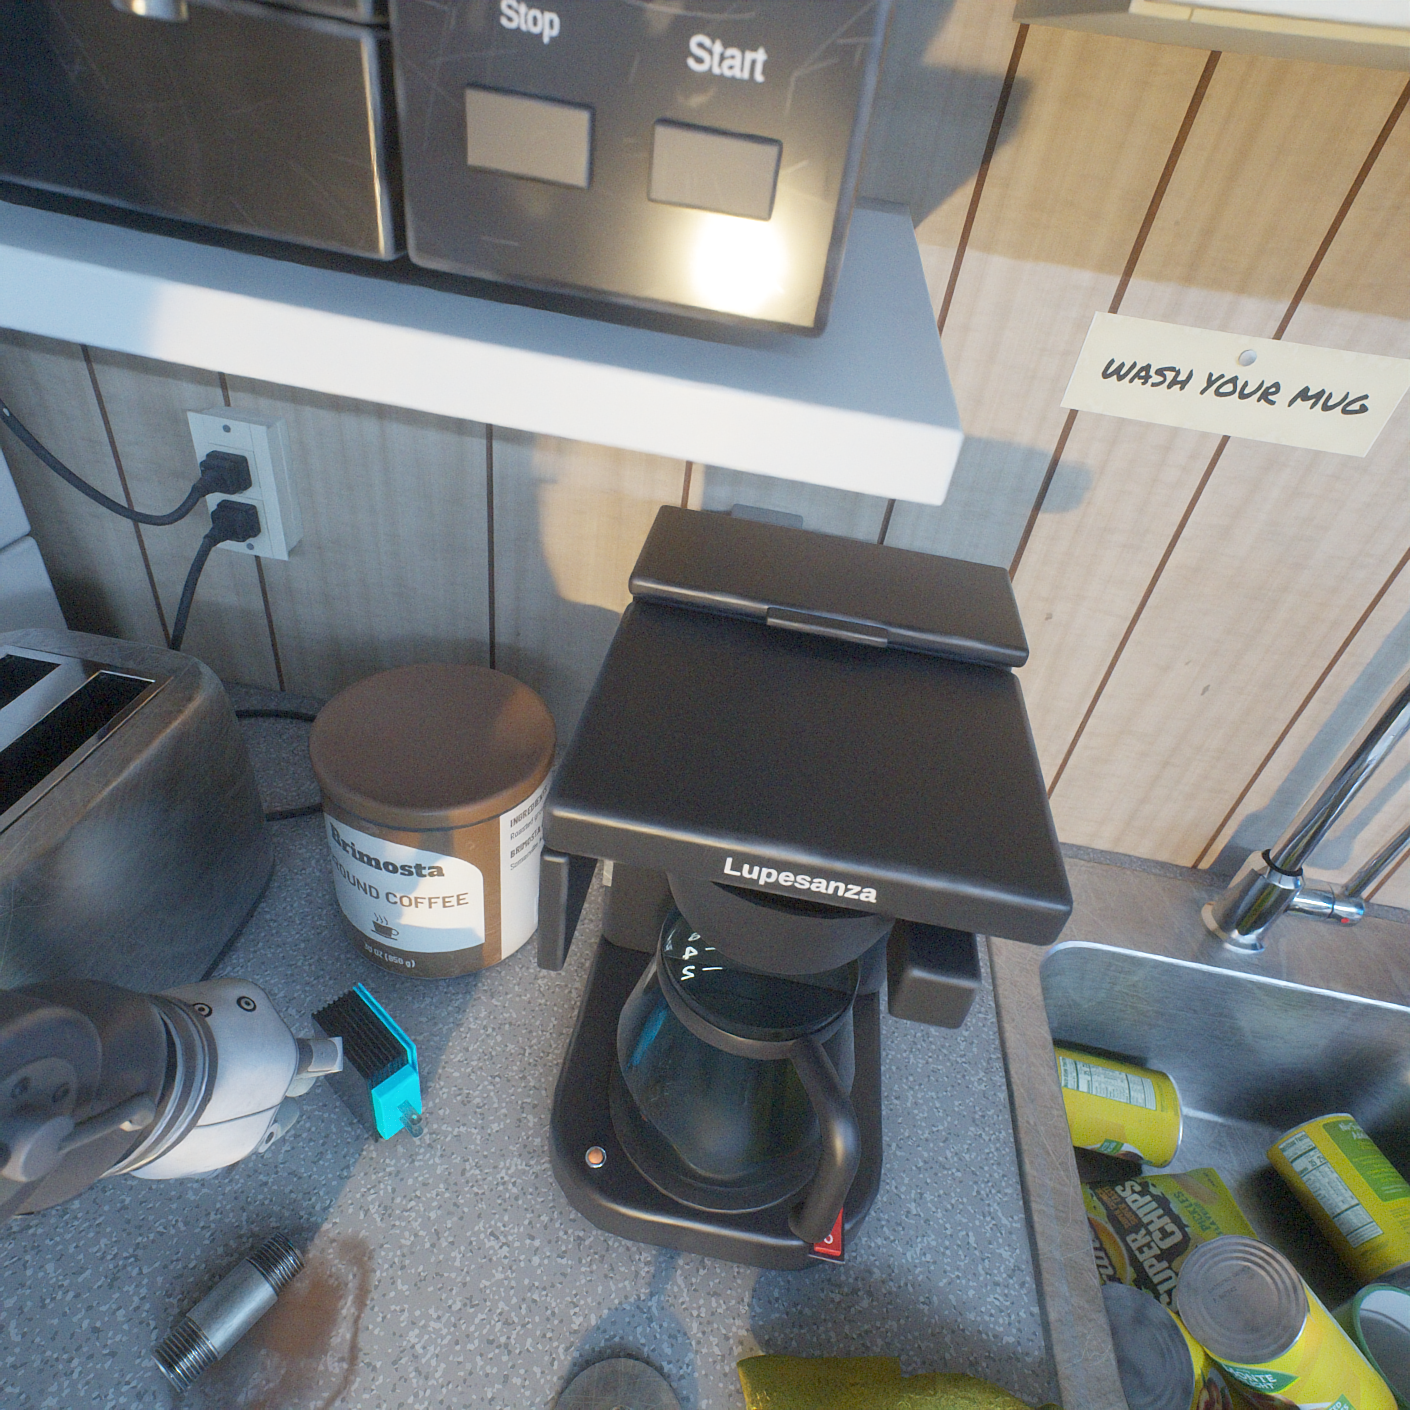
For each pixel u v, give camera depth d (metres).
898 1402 0.431
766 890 0.345
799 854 0.333
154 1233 0.494
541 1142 0.557
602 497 0.699
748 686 0.409
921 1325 0.508
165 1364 0.431
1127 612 0.698
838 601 0.452
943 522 0.674
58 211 0.278
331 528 0.747
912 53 0.516
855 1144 0.406
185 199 0.235
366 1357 0.463
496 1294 0.491
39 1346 0.454
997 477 0.649
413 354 0.246
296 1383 0.452
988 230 0.561
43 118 0.229
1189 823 0.809
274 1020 0.379
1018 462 0.641
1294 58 0.472
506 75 0.210
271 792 0.753
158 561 0.790
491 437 0.683
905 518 0.676
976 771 0.383
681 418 0.247
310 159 0.225
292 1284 0.482
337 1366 0.459
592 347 0.252
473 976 0.642
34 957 0.450
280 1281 0.467
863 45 0.198
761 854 0.334
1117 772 0.787
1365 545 0.645
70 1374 0.447
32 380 0.706
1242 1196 0.776
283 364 0.253
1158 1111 0.745
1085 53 0.507
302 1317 0.472
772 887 0.343
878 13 0.195
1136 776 0.787
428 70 0.211
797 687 0.413
